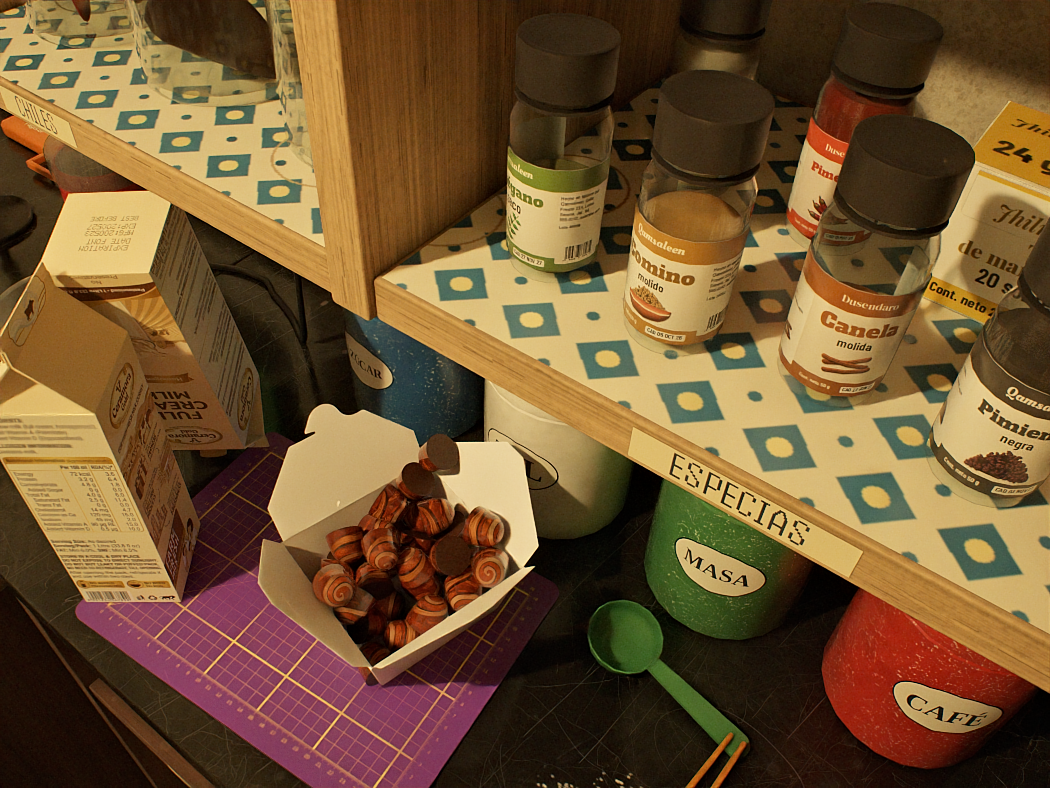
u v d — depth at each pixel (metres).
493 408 0.647
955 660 0.496
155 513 0.604
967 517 0.316
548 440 0.625
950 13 0.460
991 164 0.353
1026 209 0.350
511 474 0.630
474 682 0.622
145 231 0.544
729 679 0.633
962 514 0.317
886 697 0.556
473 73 0.393
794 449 0.337
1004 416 0.290
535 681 0.627
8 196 1.009
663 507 0.624
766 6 0.388
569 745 0.595
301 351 0.855
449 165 0.410
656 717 0.611
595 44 0.333
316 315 0.892
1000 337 0.290
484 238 0.423
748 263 0.417
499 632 0.650
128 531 0.589
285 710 0.602
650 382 0.359
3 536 0.694
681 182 0.447
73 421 0.510
